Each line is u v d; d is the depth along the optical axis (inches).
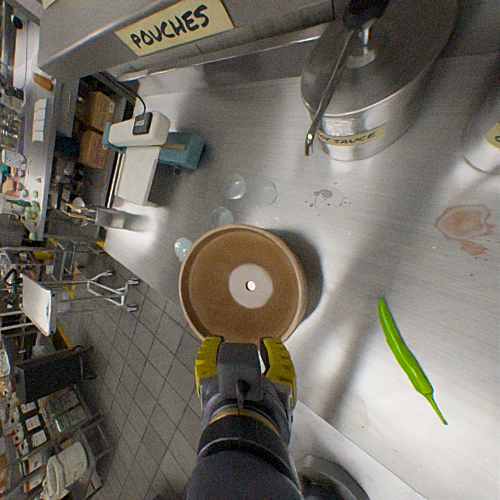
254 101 20.54
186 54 21.79
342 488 18.26
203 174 24.67
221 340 8.39
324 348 17.11
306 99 11.92
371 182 15.07
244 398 4.31
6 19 109.61
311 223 17.56
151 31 5.06
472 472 12.39
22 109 88.87
